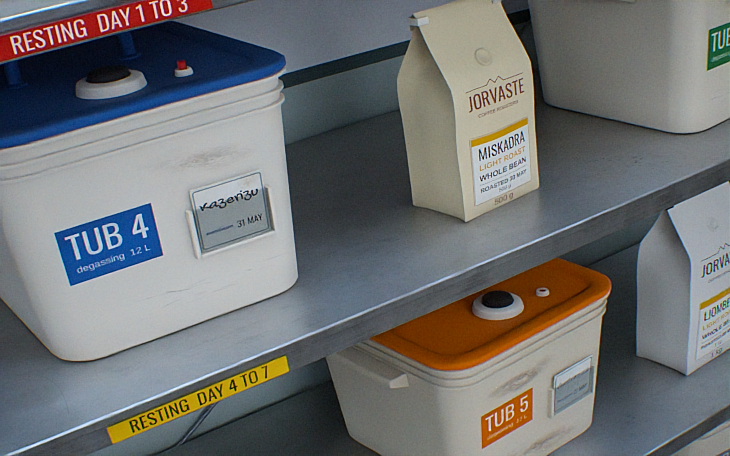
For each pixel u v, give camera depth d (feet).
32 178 2.753
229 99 2.991
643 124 4.424
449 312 4.293
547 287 4.399
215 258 3.196
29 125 2.726
